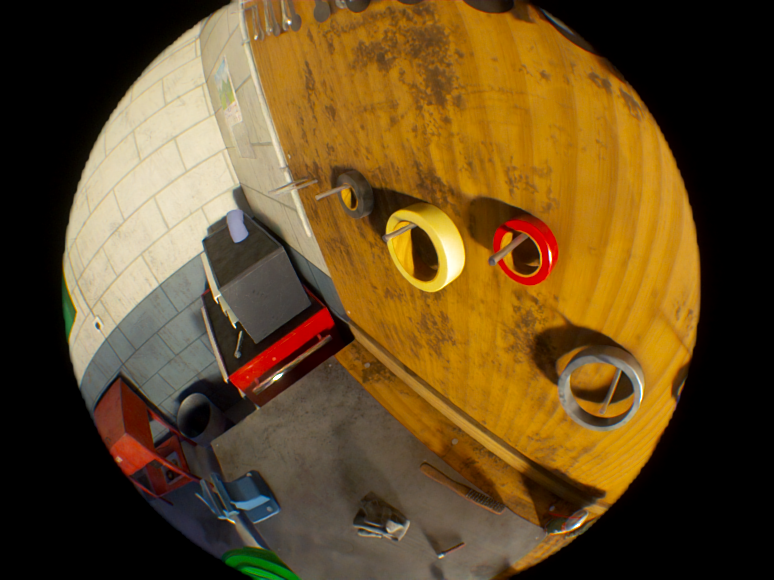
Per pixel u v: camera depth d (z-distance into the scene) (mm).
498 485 536
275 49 346
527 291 280
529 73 139
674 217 94
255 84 497
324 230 657
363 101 300
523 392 381
